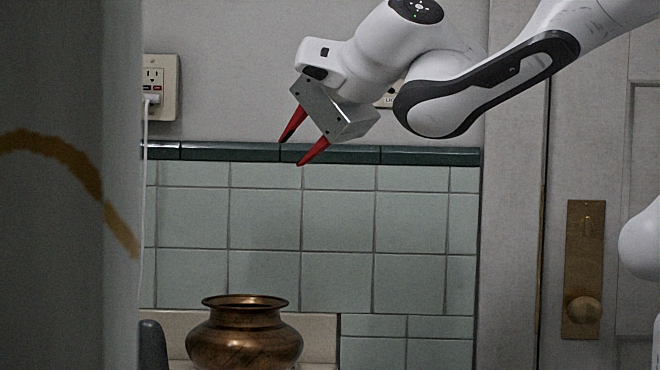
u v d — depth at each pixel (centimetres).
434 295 284.5
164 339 271.6
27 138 71.5
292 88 247.2
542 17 221.2
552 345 286.2
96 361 73.3
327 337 284.7
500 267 282.6
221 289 285.3
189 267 284.9
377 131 282.4
